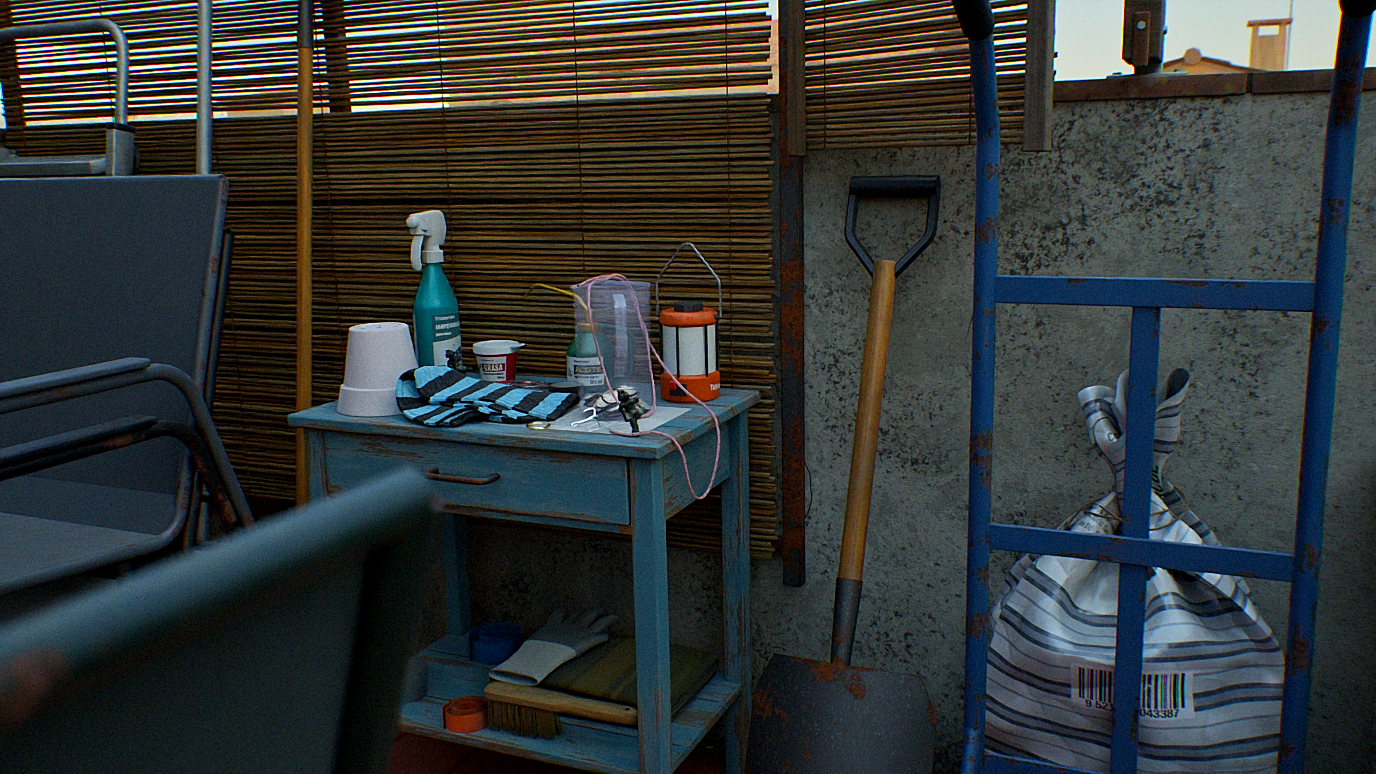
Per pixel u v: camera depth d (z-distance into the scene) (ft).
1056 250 5.235
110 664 0.777
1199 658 4.325
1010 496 5.513
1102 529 4.568
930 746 4.889
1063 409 5.344
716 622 6.284
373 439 5.255
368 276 6.667
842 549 5.076
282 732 1.075
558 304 6.196
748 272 5.728
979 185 4.081
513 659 5.708
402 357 5.359
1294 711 3.971
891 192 5.386
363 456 5.296
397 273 6.717
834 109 5.243
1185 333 5.079
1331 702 5.119
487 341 6.115
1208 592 4.567
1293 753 3.997
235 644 0.969
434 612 7.066
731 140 5.641
